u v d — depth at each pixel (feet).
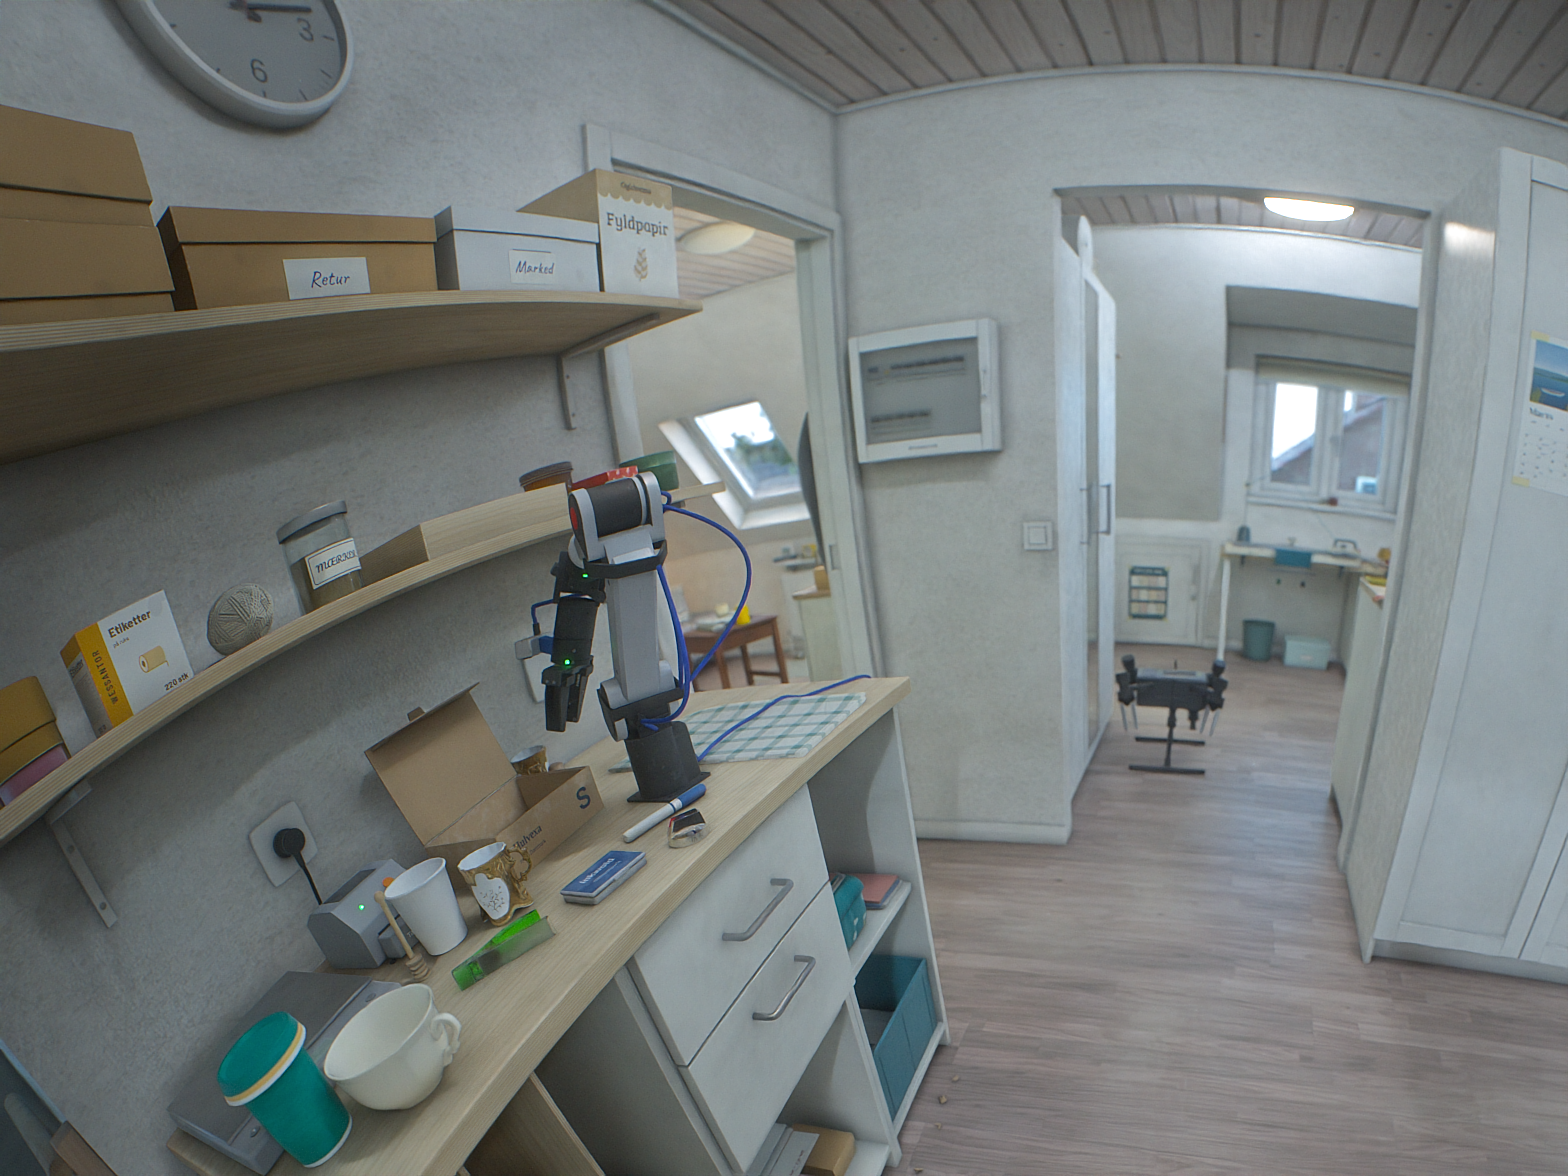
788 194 2.990
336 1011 1.719
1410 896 6.204
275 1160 1.407
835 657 8.563
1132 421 10.822
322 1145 1.408
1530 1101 5.580
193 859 1.461
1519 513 3.801
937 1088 5.711
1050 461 5.463
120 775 1.047
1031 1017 6.285
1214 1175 5.120
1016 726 7.491
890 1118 4.954
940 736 7.685
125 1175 1.271
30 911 0.799
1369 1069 5.841
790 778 2.961
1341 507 12.601
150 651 0.857
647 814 2.759
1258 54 2.152
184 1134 1.473
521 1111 2.156
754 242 5.558
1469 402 3.523
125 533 0.711
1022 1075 5.806
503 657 2.806
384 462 1.654
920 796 8.266
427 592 2.211
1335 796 9.452
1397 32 1.581
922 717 7.543
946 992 6.532
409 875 1.999
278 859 1.853
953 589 6.475
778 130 2.476
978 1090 5.695
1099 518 8.011
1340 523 12.887
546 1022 1.838
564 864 2.495
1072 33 2.006
